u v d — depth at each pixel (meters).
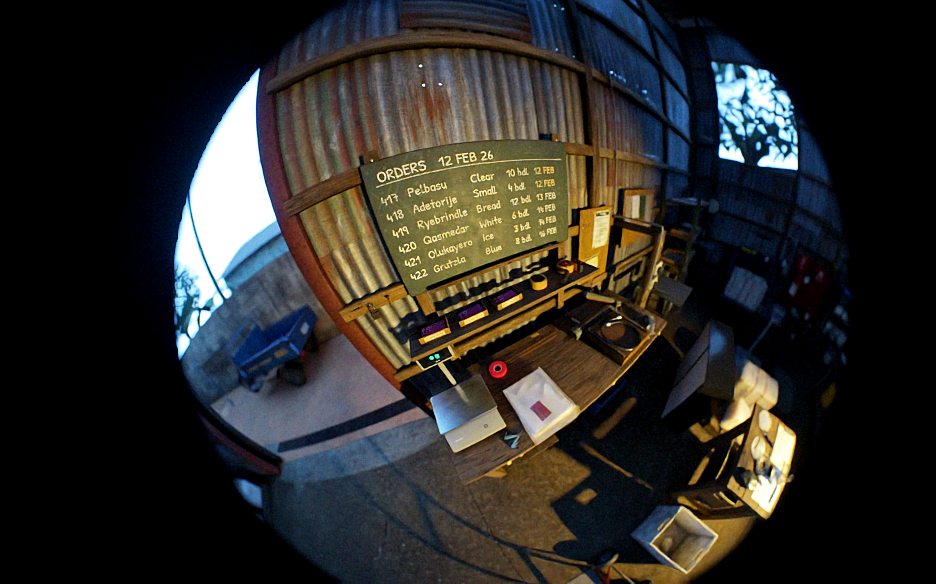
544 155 0.786
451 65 0.443
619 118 0.977
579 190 1.129
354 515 0.599
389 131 0.497
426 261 0.752
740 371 0.927
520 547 0.592
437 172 0.607
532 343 1.250
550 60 0.544
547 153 0.788
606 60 0.656
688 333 1.901
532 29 0.413
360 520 0.579
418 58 0.361
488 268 0.877
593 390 0.893
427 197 0.635
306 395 1.655
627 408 1.400
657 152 1.404
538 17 0.355
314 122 0.299
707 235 2.176
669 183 1.816
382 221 0.584
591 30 0.465
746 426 0.462
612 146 1.093
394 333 0.911
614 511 0.707
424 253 0.732
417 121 0.533
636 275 2.269
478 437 0.729
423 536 0.618
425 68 0.403
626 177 1.321
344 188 0.477
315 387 1.804
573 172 1.035
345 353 2.433
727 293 1.712
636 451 1.056
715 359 0.859
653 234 1.111
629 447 1.104
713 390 0.728
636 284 2.264
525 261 1.168
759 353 1.203
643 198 1.462
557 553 0.518
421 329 0.814
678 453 0.898
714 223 2.121
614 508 0.728
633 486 0.826
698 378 0.905
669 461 0.878
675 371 1.550
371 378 2.011
